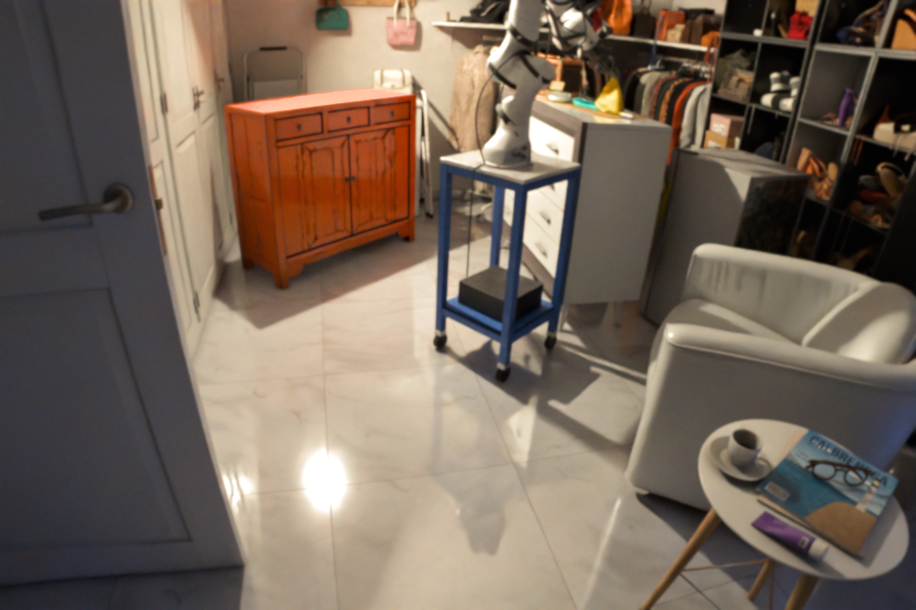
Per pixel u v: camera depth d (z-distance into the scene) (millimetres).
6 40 716
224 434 1850
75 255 900
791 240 2336
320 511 1588
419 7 3518
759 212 2126
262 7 3292
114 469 1145
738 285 1856
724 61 2837
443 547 1500
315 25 3429
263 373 2179
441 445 1872
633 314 2760
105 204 821
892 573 1397
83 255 904
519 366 2311
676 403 1417
